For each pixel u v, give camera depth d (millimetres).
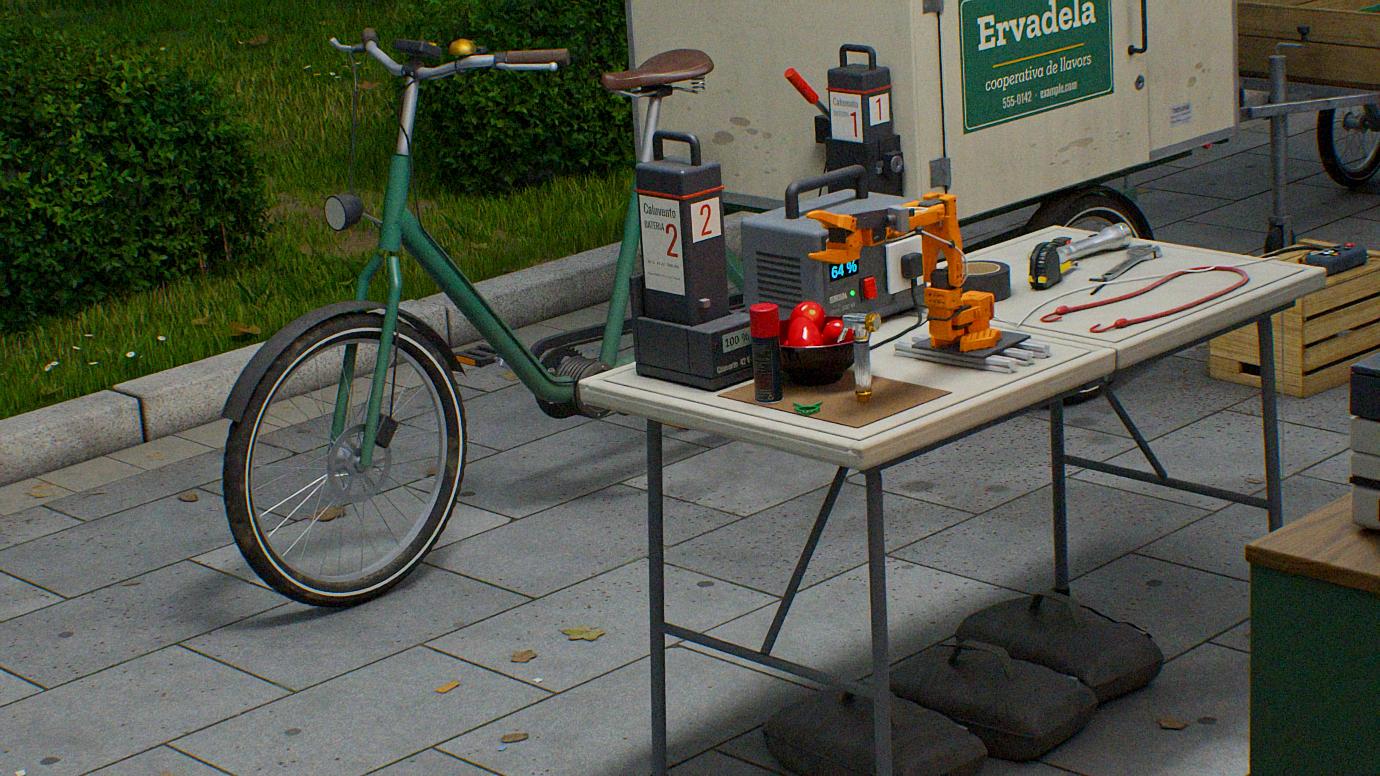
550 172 8701
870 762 4438
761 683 4991
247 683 5141
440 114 8663
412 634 5336
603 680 5053
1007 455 6166
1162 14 6382
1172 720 4704
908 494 5952
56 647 5379
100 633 5440
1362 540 1917
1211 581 5332
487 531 5900
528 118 8483
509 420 6670
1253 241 7911
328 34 11622
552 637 5276
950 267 4220
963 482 6005
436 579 5626
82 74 7439
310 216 8475
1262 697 1955
